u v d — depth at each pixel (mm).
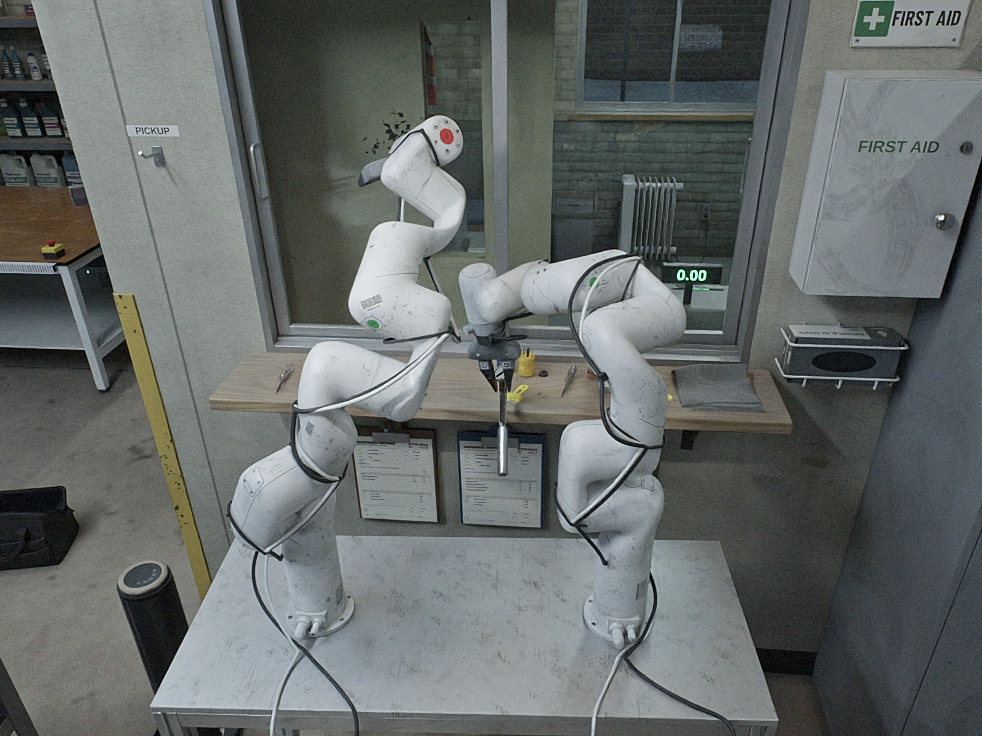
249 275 1810
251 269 1801
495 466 1988
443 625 1355
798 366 1696
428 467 2012
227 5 1552
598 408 1648
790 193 1589
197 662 1291
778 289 1695
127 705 2219
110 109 1645
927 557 1581
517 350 1539
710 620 1357
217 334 1900
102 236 1798
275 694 1232
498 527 2120
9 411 3702
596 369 1094
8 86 4921
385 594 1424
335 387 1036
